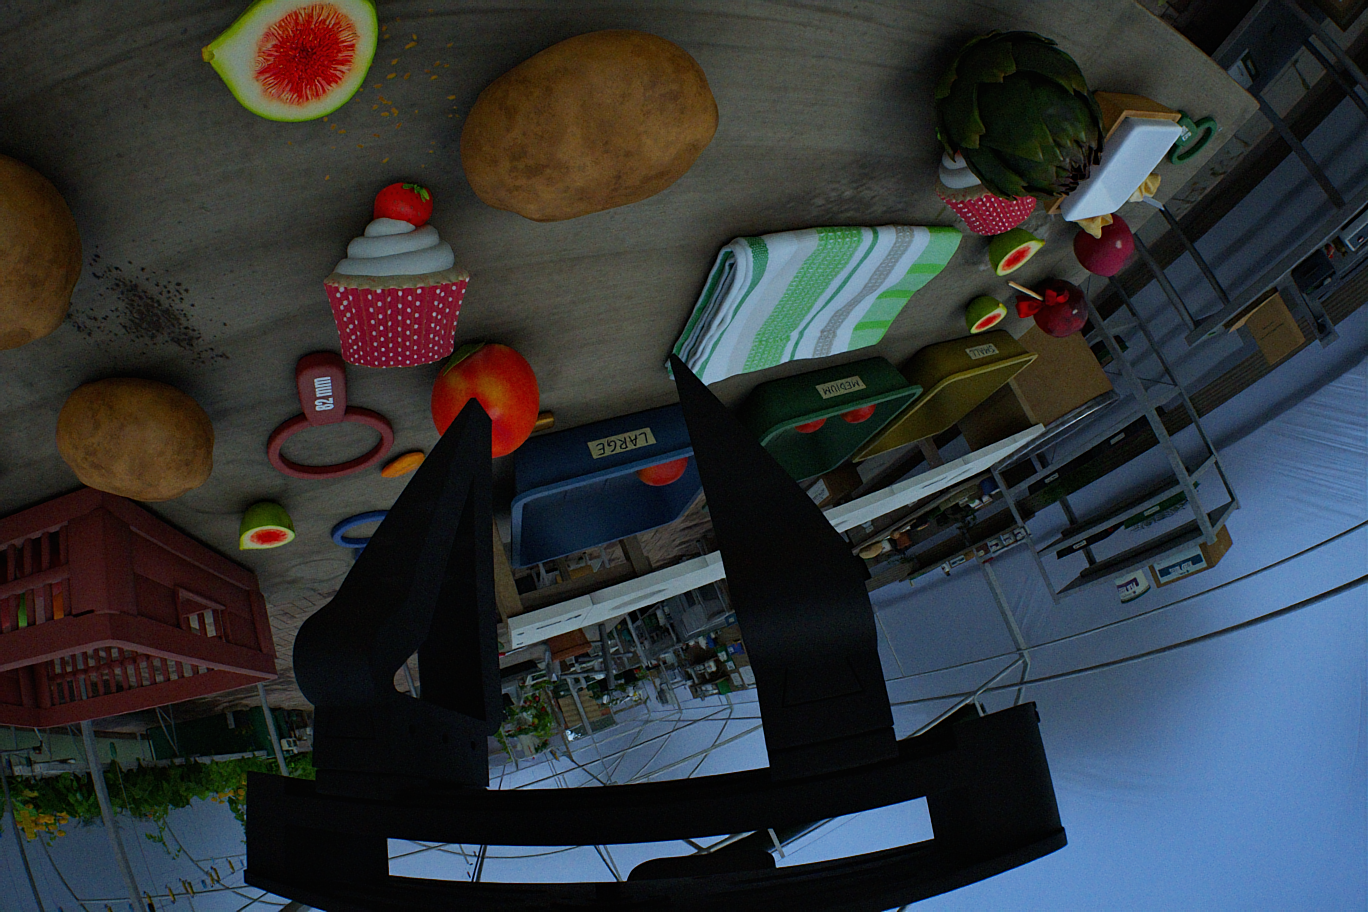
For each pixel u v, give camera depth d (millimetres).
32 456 229
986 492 3085
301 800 83
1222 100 421
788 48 257
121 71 120
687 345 475
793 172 349
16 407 195
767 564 92
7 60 82
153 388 230
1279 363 1824
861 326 564
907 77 301
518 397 361
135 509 320
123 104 131
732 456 115
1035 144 251
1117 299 2524
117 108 130
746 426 662
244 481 386
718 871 156
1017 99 246
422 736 98
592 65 183
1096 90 356
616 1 204
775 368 618
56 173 130
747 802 78
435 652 129
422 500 121
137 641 273
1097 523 2486
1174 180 564
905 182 399
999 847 68
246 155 184
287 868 75
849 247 420
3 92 89
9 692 322
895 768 78
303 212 225
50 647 222
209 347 260
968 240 519
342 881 89
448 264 252
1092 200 441
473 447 139
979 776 75
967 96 263
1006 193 299
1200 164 547
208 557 427
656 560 6290
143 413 220
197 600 388
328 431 386
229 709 5572
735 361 510
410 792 86
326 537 540
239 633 446
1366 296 1388
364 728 89
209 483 364
